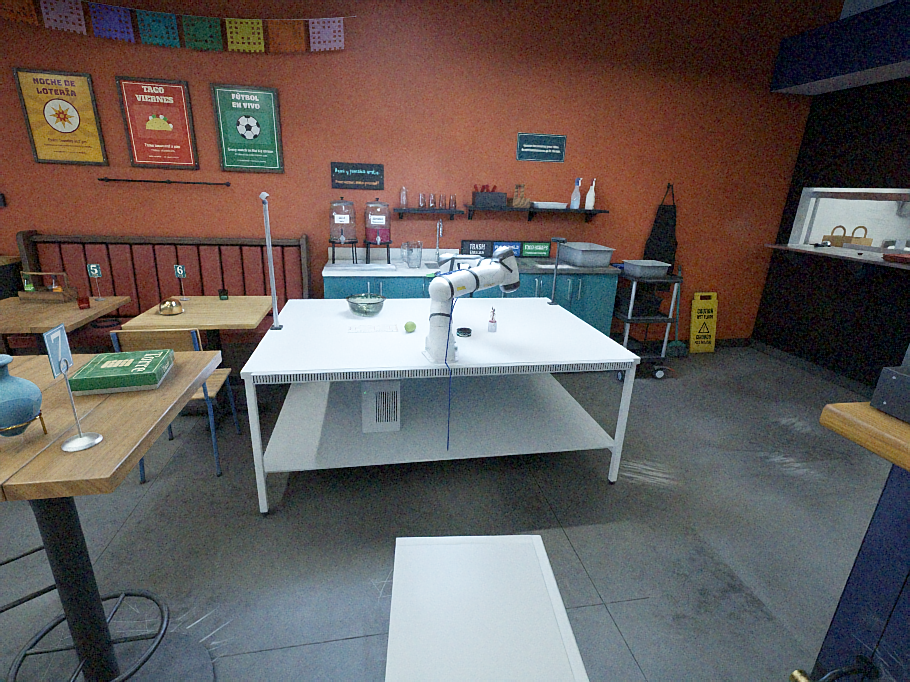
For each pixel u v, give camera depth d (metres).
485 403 2.955
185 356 1.358
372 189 3.793
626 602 1.835
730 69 4.010
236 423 2.876
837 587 1.950
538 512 2.322
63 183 3.414
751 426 3.272
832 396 3.822
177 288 3.684
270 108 3.482
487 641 0.847
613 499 2.442
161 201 3.562
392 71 3.556
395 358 2.189
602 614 1.780
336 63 3.474
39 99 3.223
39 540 2.037
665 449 2.936
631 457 2.833
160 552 1.993
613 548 2.108
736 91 4.081
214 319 2.722
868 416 1.101
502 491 2.471
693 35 3.866
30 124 3.259
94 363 1.171
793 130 4.293
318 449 2.383
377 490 2.441
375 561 1.985
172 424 3.011
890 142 3.612
